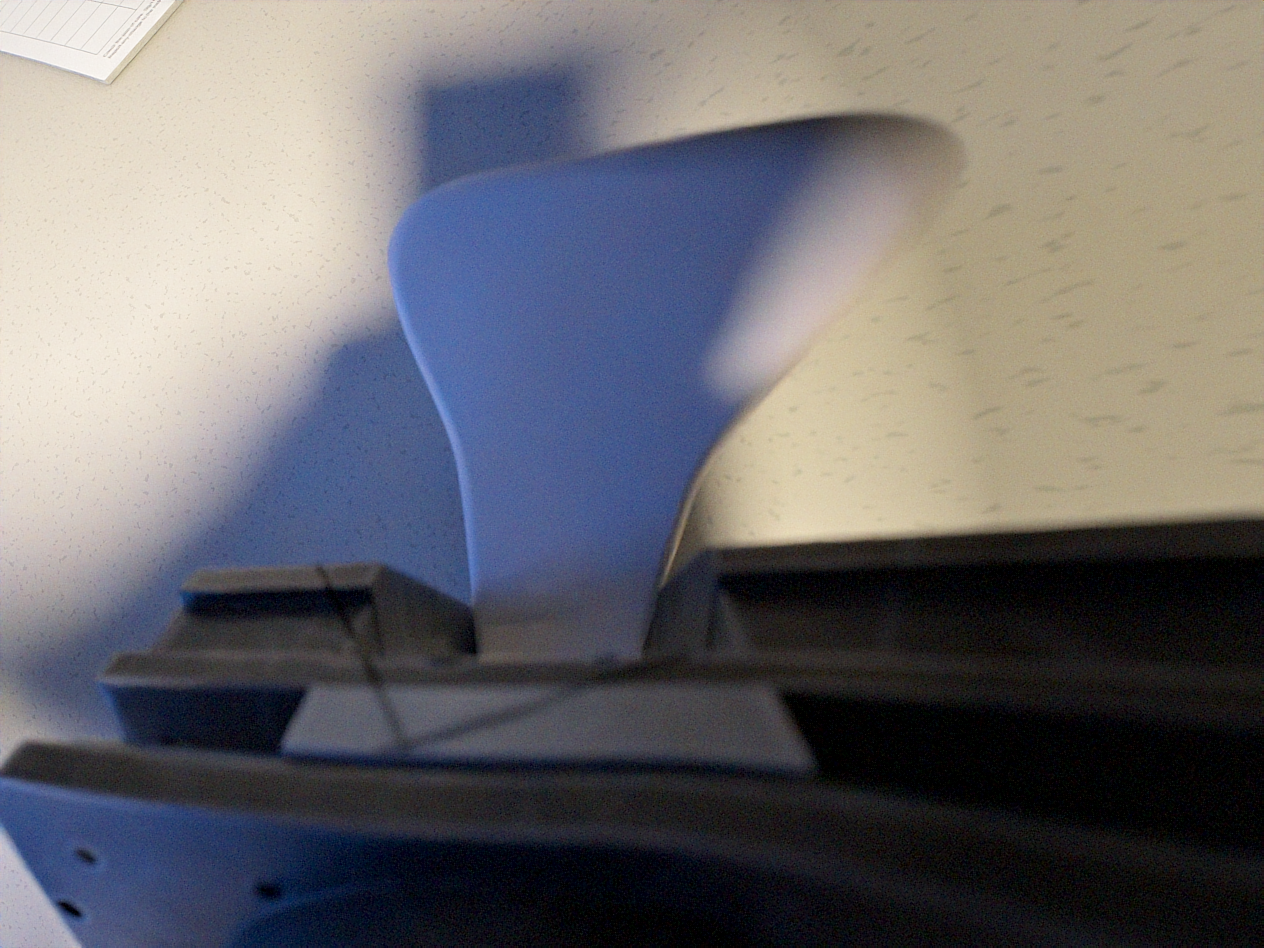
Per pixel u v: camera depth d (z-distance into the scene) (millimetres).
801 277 70
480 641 125
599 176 76
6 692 280
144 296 260
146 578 247
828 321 70
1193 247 113
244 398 231
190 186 252
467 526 118
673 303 77
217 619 89
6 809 76
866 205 66
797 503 127
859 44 135
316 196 218
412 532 193
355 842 50
